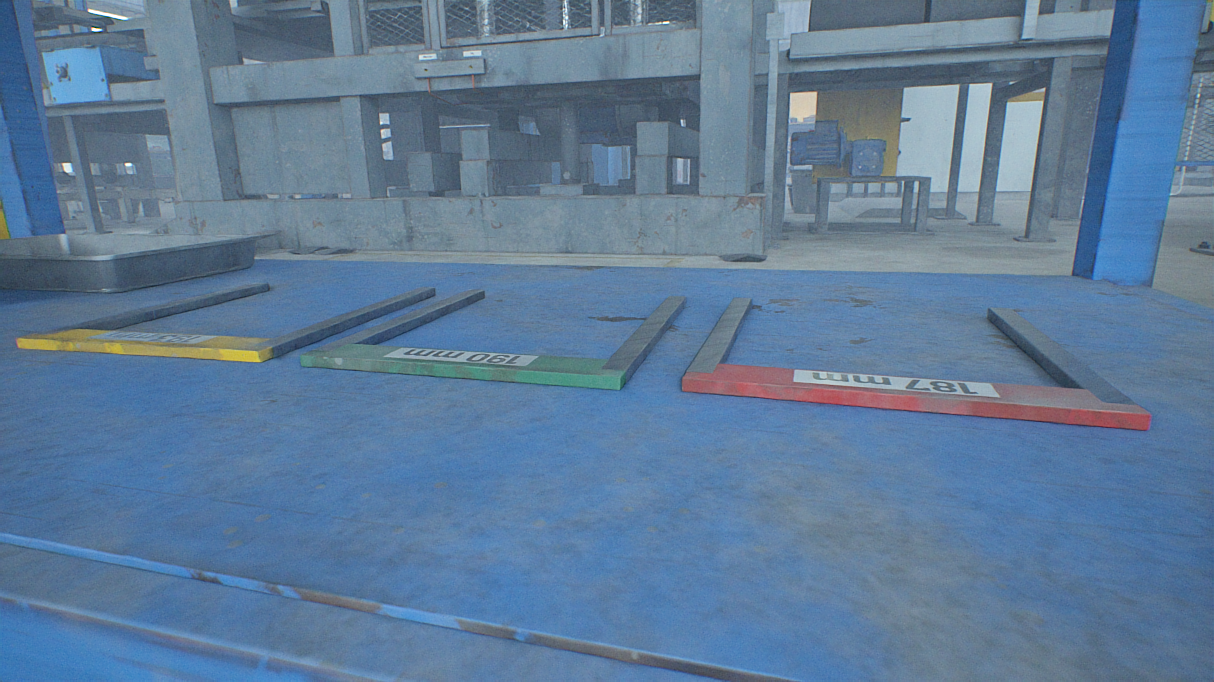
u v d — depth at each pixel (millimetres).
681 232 2228
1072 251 2132
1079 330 435
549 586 179
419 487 237
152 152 11900
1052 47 2239
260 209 2681
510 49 2264
